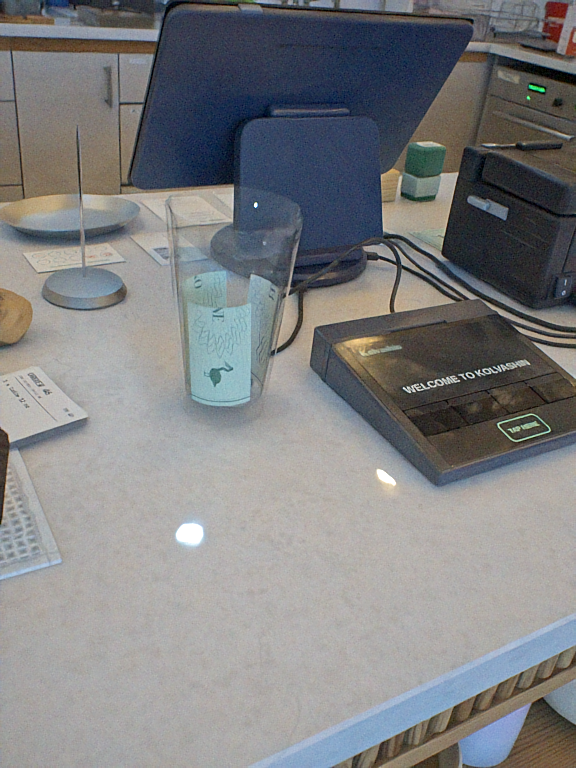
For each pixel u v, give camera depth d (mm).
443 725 471
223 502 460
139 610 382
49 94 2242
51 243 780
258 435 524
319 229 758
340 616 392
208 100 673
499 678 400
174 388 565
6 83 2170
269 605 394
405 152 3007
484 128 3061
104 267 742
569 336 707
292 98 712
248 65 655
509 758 828
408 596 409
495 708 494
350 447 523
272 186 719
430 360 579
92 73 2272
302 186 735
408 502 478
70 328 629
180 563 413
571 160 759
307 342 650
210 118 694
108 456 487
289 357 624
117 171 2463
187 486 469
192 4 590
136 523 436
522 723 797
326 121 728
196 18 592
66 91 2261
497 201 762
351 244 783
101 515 439
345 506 468
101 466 478
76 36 2181
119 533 428
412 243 862
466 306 654
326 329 588
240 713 338
